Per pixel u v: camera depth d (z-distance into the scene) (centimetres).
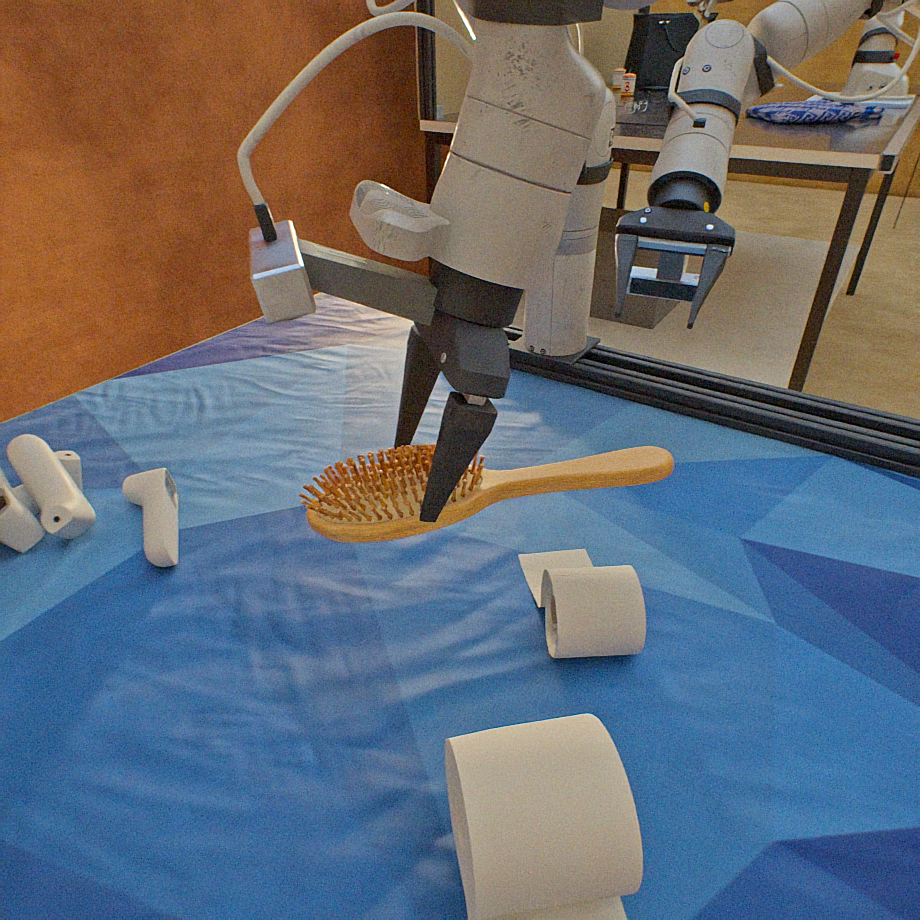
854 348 286.2
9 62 140.0
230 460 80.0
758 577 63.2
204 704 51.7
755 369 217.2
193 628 58.1
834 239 170.9
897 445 76.7
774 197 518.7
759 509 71.9
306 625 58.3
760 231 439.3
